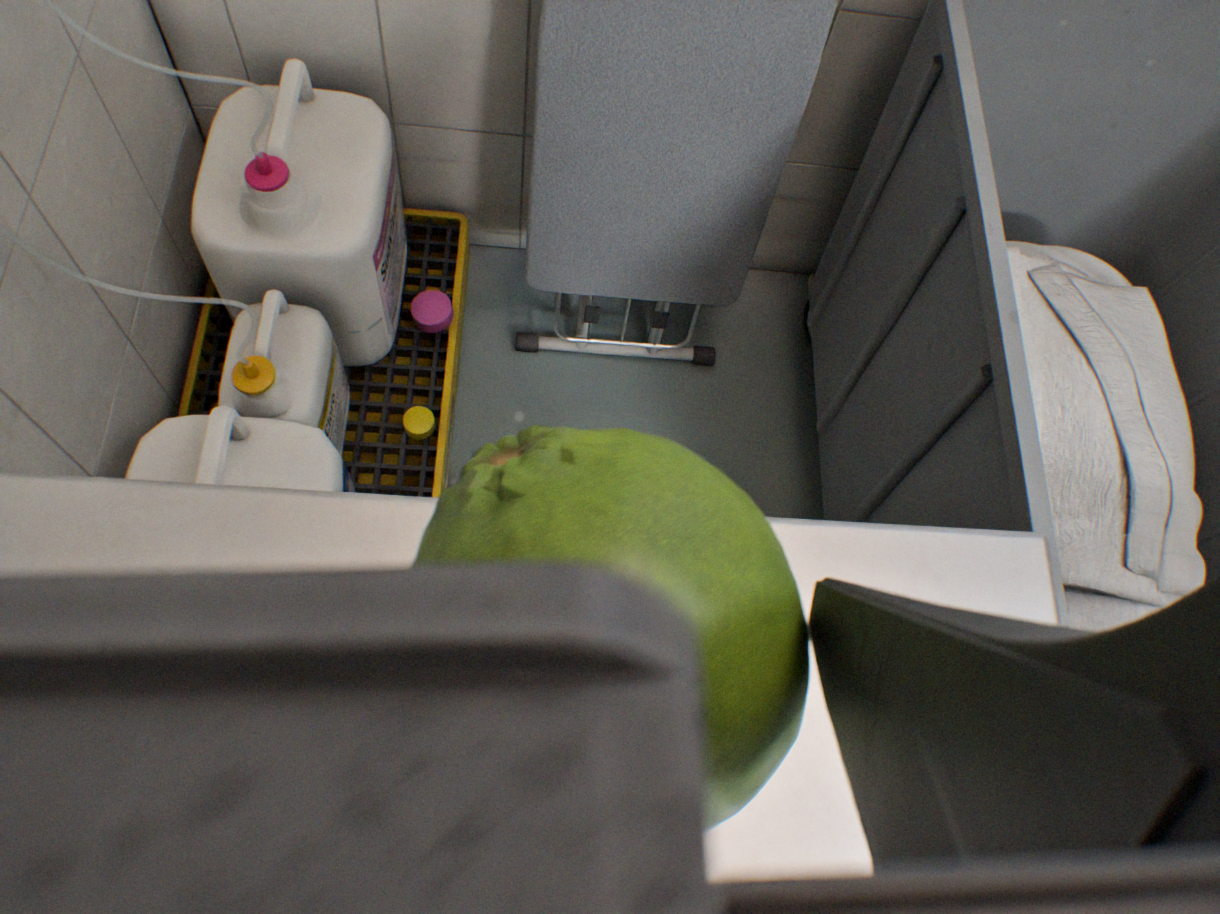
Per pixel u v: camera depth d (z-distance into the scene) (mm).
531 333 1636
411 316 1546
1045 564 449
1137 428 1115
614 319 1702
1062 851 74
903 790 111
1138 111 1274
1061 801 74
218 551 402
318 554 407
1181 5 1120
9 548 391
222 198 1222
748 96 1137
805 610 425
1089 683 70
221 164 1244
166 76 1309
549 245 1356
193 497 410
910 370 1099
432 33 1277
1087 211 1461
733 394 1673
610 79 1117
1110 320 1184
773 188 1264
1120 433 1108
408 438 1479
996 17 1144
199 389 1467
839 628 134
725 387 1677
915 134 1113
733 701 129
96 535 398
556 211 1299
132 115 1209
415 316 1504
